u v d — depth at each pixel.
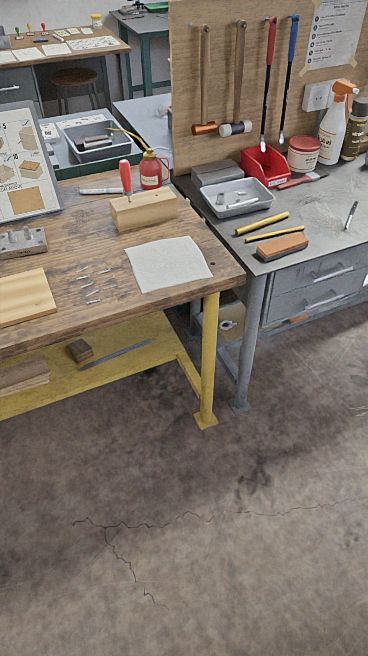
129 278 1.182
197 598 1.385
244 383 1.714
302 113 1.638
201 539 1.504
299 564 1.452
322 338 2.129
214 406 1.866
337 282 1.510
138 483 1.637
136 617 1.351
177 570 1.439
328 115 1.562
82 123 1.905
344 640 1.312
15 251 1.229
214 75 1.404
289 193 1.517
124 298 1.129
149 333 1.928
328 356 2.052
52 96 3.213
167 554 1.472
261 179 1.524
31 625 1.336
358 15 1.472
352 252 1.429
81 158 1.613
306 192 1.522
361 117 1.560
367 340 2.120
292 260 1.267
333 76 1.588
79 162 1.666
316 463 1.692
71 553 1.473
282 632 1.325
